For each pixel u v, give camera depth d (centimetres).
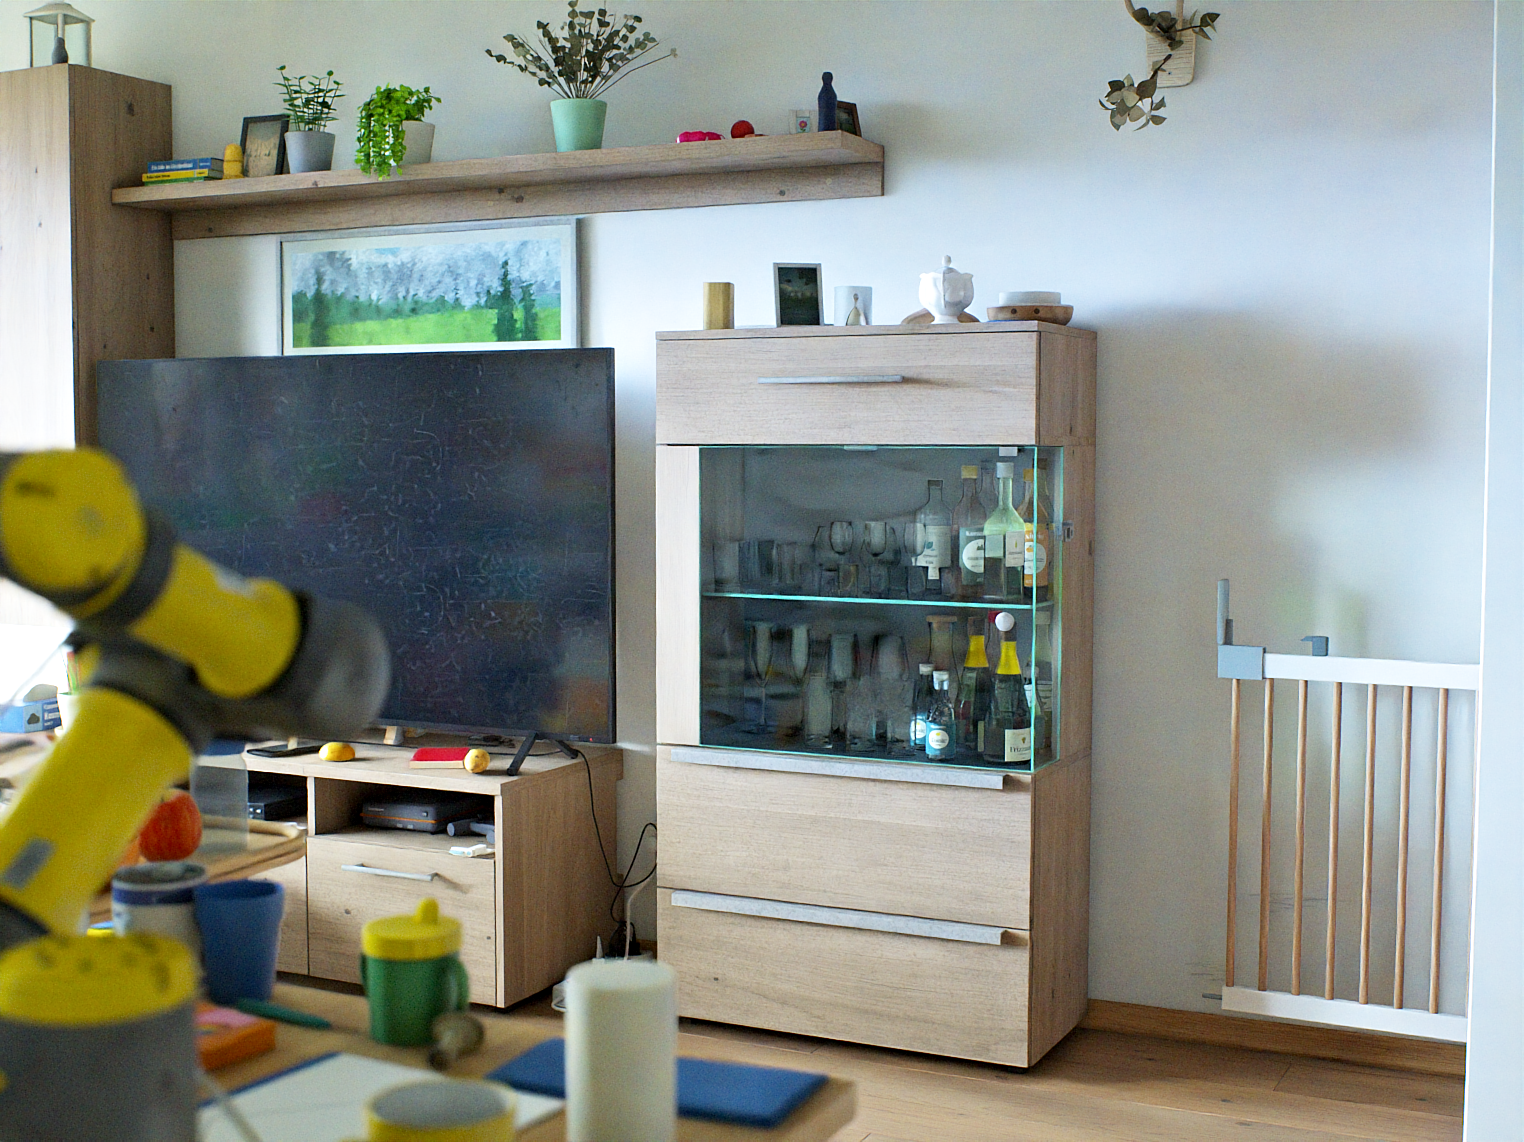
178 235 485.1
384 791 439.0
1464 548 354.6
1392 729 362.4
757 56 412.3
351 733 103.4
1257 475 370.8
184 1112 87.6
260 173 464.0
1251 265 368.7
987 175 391.2
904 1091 353.2
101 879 100.4
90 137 461.4
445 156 449.6
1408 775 346.2
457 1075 135.8
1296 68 362.5
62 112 456.0
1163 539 379.8
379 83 456.8
